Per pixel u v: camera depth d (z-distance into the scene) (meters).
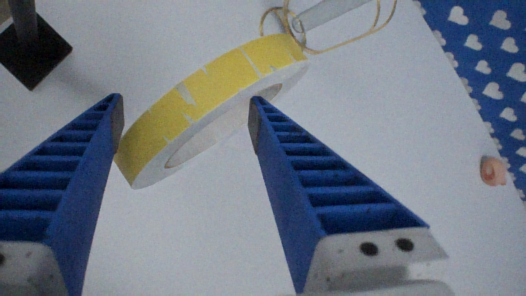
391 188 0.583
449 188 0.685
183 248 0.389
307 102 0.495
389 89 0.595
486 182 0.754
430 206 0.644
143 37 0.377
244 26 0.448
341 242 0.085
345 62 0.541
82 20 0.341
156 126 0.147
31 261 0.067
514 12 0.548
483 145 0.781
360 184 0.116
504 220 0.837
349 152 0.534
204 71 0.145
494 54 0.637
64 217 0.083
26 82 0.301
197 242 0.398
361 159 0.547
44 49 0.310
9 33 0.292
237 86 0.146
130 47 0.369
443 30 0.667
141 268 0.362
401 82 0.615
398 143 0.599
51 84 0.323
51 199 0.089
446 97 0.697
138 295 0.357
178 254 0.385
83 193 0.101
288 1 0.446
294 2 0.494
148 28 0.380
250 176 0.440
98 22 0.351
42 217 0.080
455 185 0.699
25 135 0.308
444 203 0.672
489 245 0.784
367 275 0.079
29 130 0.310
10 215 0.078
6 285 0.061
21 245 0.070
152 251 0.370
